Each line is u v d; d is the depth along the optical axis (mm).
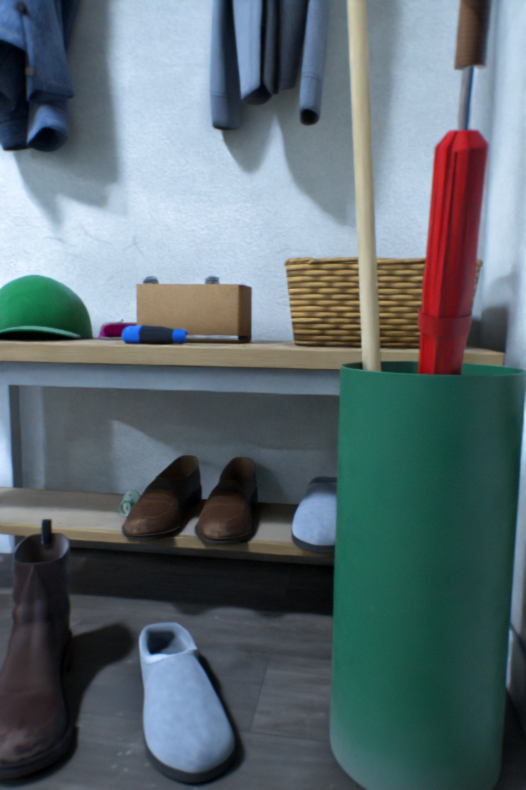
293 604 1081
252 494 1149
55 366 957
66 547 879
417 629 604
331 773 678
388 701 625
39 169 1246
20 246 1272
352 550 645
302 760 698
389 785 634
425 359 576
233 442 1253
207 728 681
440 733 614
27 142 1164
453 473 581
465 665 609
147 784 659
